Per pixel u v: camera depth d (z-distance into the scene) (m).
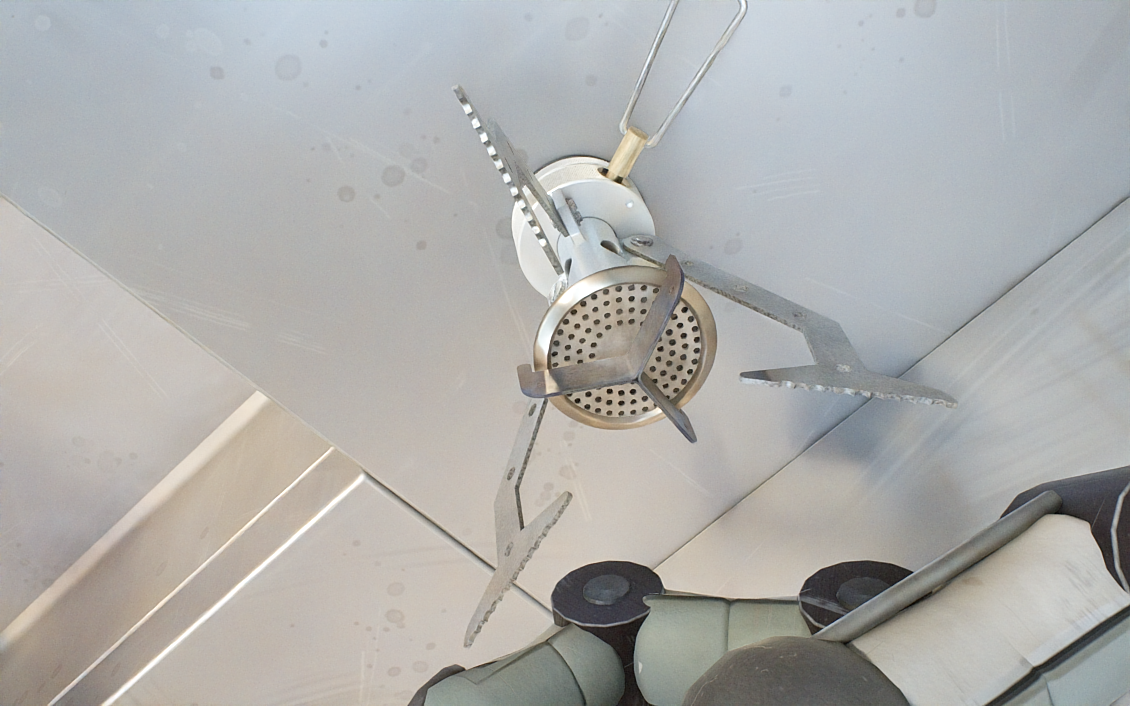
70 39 0.287
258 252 0.320
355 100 0.302
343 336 0.335
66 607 0.486
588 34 0.301
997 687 0.098
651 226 0.307
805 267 0.341
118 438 0.469
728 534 0.372
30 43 0.287
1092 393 0.306
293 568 0.373
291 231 0.318
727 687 0.096
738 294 0.279
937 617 0.103
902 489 0.332
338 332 0.334
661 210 0.327
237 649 0.386
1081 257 0.339
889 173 0.329
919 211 0.336
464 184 0.317
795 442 0.371
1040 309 0.337
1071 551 0.106
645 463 0.368
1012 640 0.101
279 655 0.389
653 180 0.322
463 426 0.354
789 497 0.363
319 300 0.329
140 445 0.472
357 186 0.314
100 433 0.467
